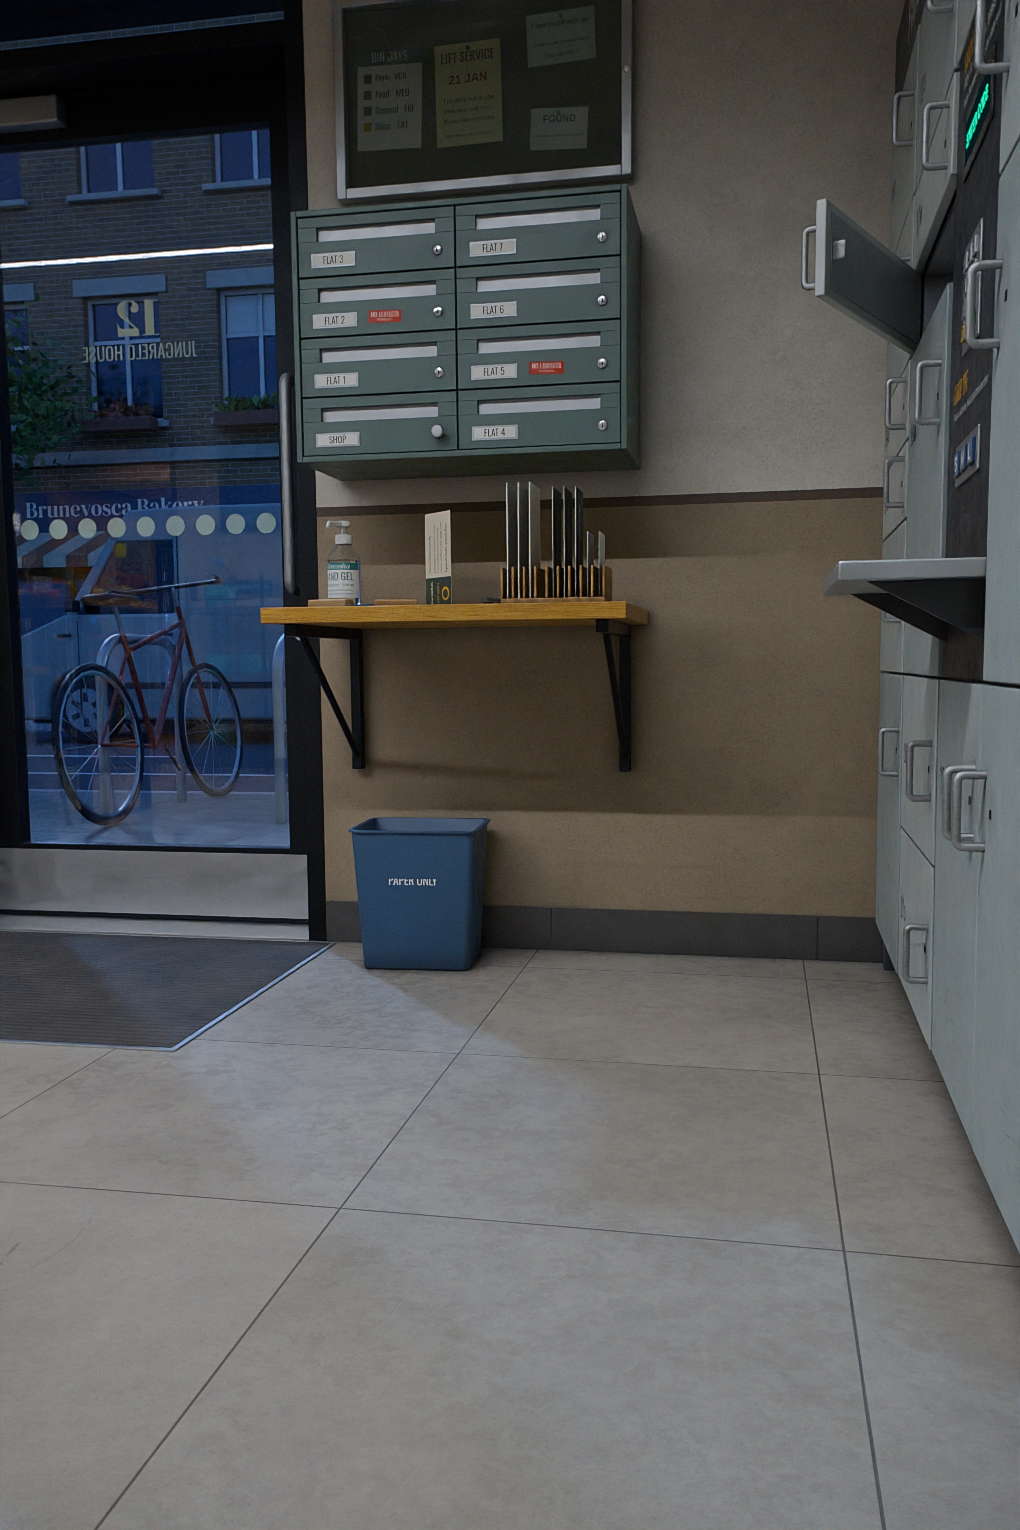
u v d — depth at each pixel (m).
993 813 1.301
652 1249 1.395
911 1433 1.066
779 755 2.696
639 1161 1.638
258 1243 1.419
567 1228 1.448
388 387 2.517
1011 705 1.216
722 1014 2.310
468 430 2.493
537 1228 1.449
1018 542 1.192
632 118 2.620
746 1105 1.840
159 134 3.016
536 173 2.654
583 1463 1.029
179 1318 1.261
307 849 2.933
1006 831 1.234
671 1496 0.988
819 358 2.605
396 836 2.617
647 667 2.736
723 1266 1.356
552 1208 1.501
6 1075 2.010
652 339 2.669
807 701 2.674
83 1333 1.236
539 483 2.746
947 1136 1.718
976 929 1.399
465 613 2.345
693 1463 1.028
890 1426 1.076
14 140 3.072
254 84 2.940
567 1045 2.132
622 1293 1.300
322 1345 1.208
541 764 2.804
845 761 2.670
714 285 2.633
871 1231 1.436
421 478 2.798
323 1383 1.145
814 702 2.671
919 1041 2.141
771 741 2.697
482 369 2.474
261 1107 1.851
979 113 1.466
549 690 2.784
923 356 1.928
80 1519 0.971
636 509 2.709
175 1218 1.486
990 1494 0.990
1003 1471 1.018
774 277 2.608
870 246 1.870
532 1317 1.254
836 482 2.621
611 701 2.759
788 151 2.580
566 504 2.349
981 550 1.424
